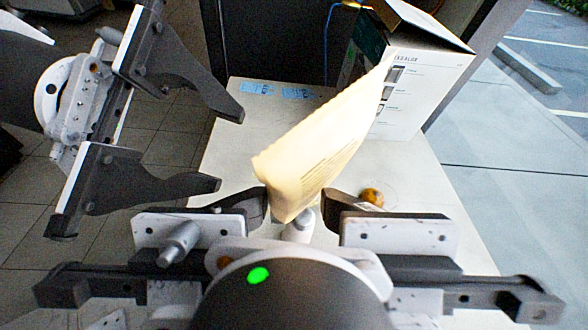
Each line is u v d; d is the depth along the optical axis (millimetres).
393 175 570
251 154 558
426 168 600
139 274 79
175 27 2771
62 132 123
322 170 106
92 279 78
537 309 71
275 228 443
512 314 73
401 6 495
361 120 107
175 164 1473
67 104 122
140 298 80
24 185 1263
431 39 491
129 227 1184
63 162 138
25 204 1197
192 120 1757
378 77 97
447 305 77
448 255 83
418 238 82
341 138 101
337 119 94
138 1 145
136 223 83
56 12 2362
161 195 138
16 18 131
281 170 86
